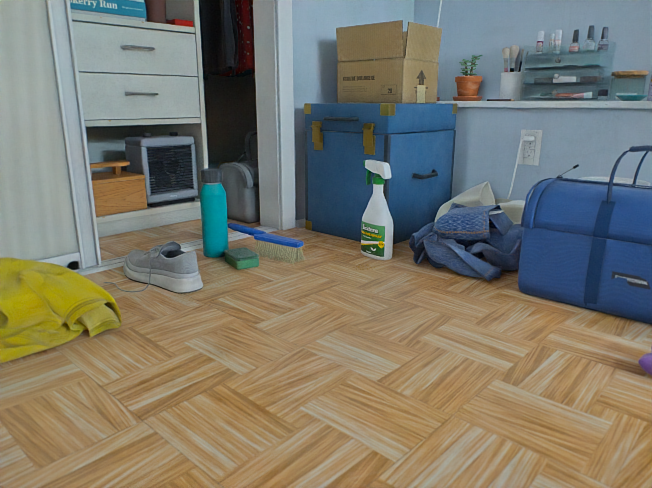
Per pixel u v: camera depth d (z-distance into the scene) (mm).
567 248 1085
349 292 1192
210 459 635
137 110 1667
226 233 1461
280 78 1633
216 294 1179
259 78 1687
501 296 1168
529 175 1726
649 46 1568
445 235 1375
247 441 669
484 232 1320
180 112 1779
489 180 1826
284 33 1612
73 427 697
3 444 662
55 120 1223
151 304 1121
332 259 1442
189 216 1908
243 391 784
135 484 593
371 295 1174
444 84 2057
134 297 1161
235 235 1684
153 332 985
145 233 1725
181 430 691
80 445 661
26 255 1231
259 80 1688
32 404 750
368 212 1437
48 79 1196
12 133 1163
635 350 915
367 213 1440
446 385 801
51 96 1207
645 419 716
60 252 1287
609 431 690
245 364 865
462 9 1947
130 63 1622
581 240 1062
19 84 1155
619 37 1617
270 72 1645
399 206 1575
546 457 639
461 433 685
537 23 1774
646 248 983
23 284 887
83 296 950
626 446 660
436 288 1218
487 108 1780
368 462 630
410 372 840
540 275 1134
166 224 1845
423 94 1628
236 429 693
